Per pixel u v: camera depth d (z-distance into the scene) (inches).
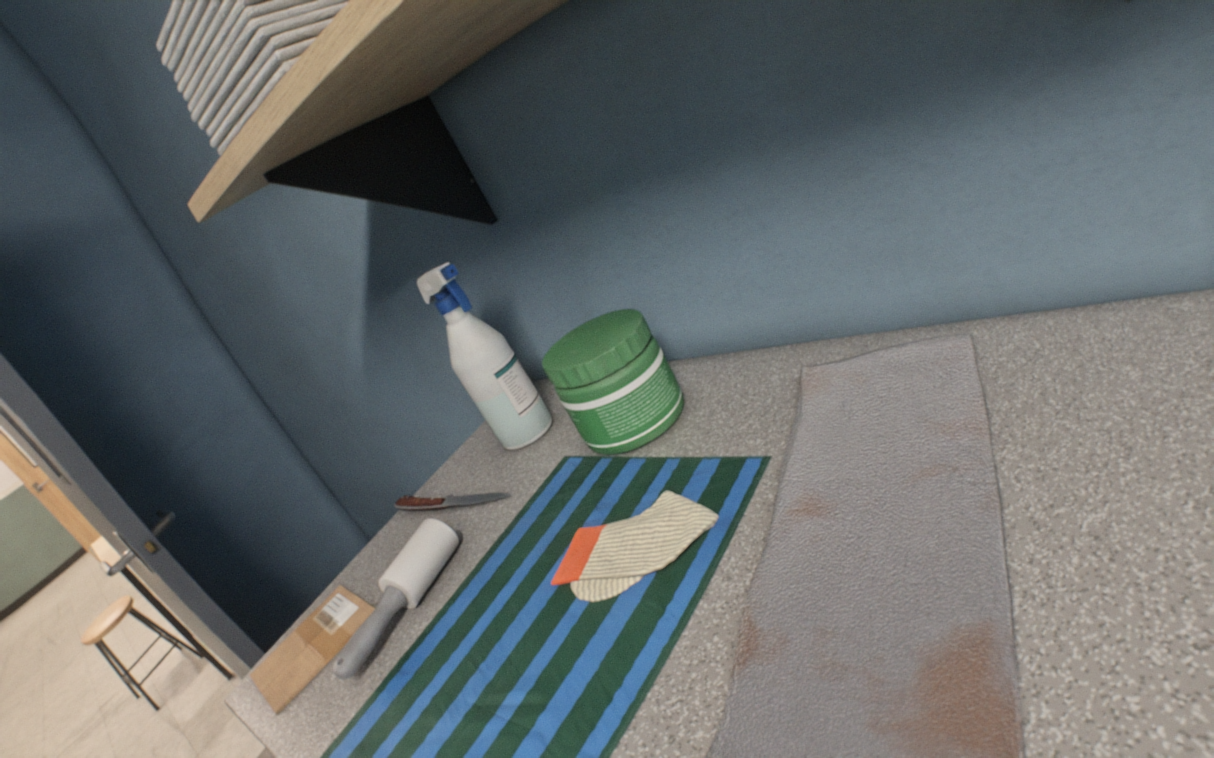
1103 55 17.13
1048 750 10.94
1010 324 23.80
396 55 19.61
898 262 26.08
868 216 25.58
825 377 26.99
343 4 19.23
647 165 29.78
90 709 110.18
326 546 83.45
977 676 12.94
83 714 109.72
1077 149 19.17
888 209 24.89
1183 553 12.63
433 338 48.08
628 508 26.48
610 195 31.98
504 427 35.54
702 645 18.57
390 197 31.43
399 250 43.67
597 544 24.86
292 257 52.11
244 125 20.91
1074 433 17.48
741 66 24.36
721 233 30.05
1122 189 19.05
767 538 20.67
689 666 18.10
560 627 22.16
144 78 47.91
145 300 67.13
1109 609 12.58
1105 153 18.72
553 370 29.28
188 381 70.93
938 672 13.59
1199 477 13.90
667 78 26.38
